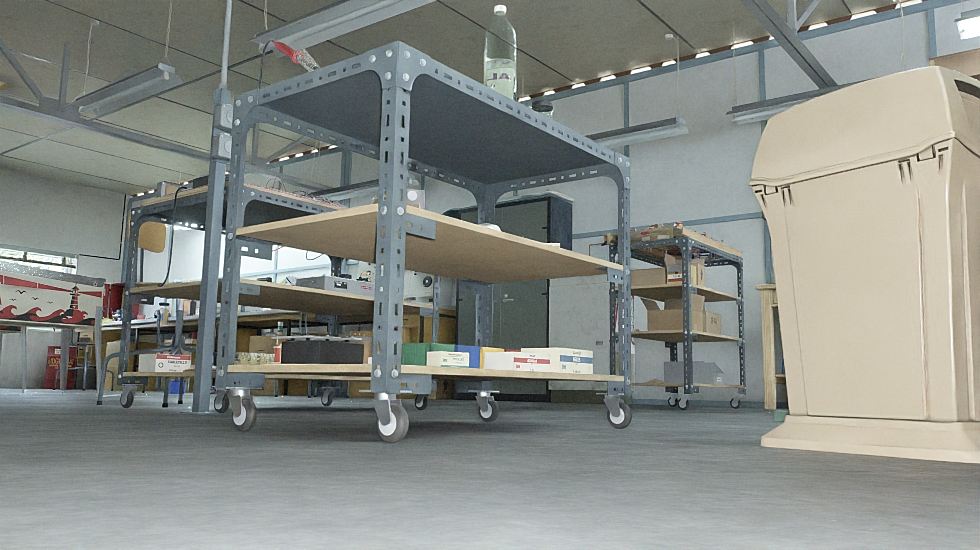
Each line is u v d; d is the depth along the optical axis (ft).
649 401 21.713
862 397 4.853
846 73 19.706
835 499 2.669
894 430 4.657
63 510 2.166
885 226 4.789
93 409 10.192
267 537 1.832
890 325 4.733
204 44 22.158
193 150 25.224
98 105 20.089
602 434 6.401
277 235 6.119
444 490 2.728
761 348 20.115
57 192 37.311
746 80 21.254
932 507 2.517
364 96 6.243
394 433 4.975
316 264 30.901
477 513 2.238
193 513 2.153
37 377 36.013
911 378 4.616
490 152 7.664
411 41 21.737
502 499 2.530
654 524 2.104
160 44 22.199
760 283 20.339
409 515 2.182
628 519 2.178
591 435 6.231
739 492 2.813
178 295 11.303
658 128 20.956
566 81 24.365
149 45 22.278
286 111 6.615
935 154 4.574
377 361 5.020
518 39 21.510
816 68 17.603
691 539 1.898
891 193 4.769
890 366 4.721
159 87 19.097
